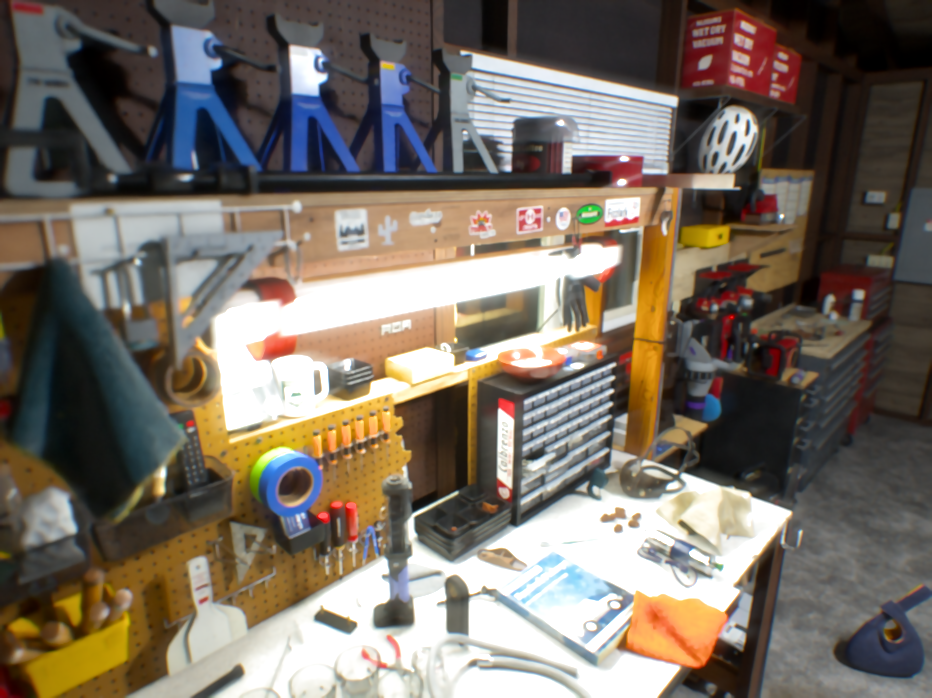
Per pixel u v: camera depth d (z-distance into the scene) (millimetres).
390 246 1051
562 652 1206
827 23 3681
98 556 1005
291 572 1316
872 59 4460
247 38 1130
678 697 2146
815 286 4831
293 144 1017
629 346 2477
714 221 2949
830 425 3567
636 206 1639
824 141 4081
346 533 1410
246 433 1192
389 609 1274
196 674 1148
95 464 706
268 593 1282
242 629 1167
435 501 1831
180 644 1077
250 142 1175
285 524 1244
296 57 1027
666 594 1357
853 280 3899
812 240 4259
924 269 4322
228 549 1190
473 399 1650
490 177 1247
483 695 1105
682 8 2278
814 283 4811
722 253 3002
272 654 1198
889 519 3270
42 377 671
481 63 1545
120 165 819
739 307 2823
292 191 997
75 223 699
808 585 2739
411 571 1424
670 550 1479
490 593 1362
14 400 685
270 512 1245
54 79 786
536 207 1323
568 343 1941
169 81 917
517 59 1681
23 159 744
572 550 1539
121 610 908
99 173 708
